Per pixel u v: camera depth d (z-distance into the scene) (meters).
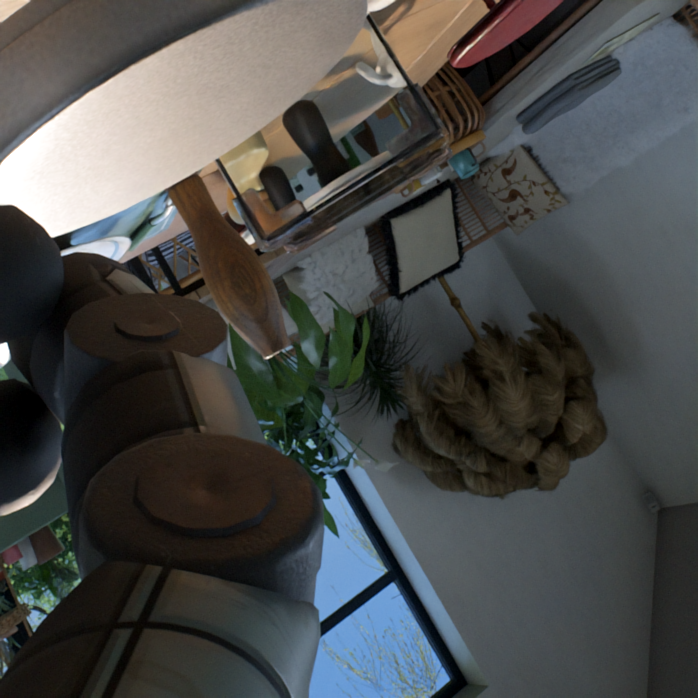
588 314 5.951
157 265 4.103
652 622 5.895
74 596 0.079
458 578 5.599
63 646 0.073
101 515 0.086
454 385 5.155
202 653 0.073
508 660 5.546
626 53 4.419
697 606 5.601
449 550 5.633
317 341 2.360
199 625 0.075
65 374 0.120
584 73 4.355
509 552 5.749
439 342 6.026
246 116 0.323
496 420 5.045
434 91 4.261
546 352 5.199
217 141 0.330
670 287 5.347
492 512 5.792
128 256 0.978
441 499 5.714
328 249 5.194
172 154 0.314
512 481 5.211
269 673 0.077
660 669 5.715
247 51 0.265
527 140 5.523
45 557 4.718
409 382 5.337
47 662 0.072
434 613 5.647
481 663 5.490
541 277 6.156
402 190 4.457
